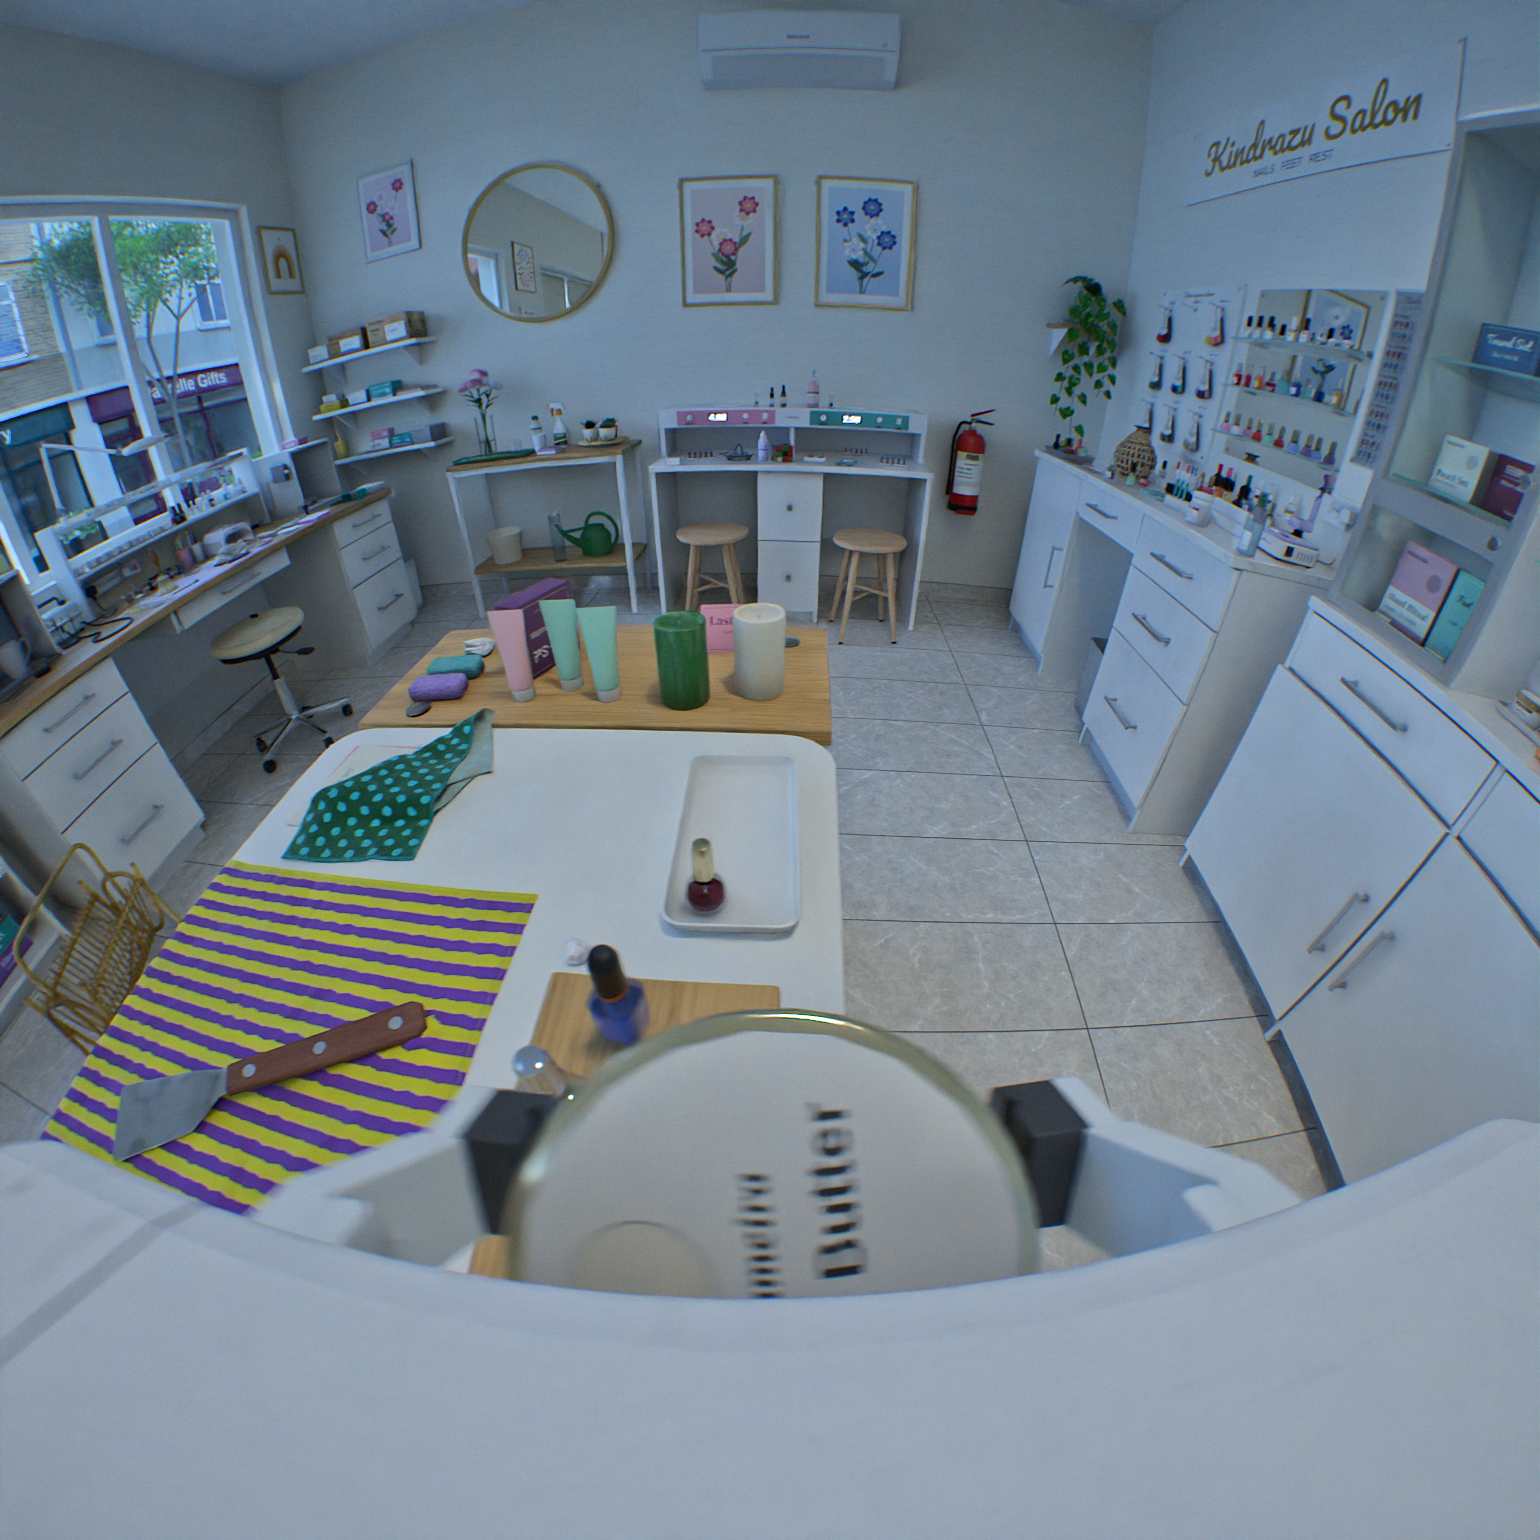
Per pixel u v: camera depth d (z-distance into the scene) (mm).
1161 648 1474
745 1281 61
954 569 3005
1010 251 1957
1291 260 1056
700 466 2292
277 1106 357
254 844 577
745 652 767
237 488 2070
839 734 2066
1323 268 956
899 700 2247
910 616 2700
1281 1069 1066
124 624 1270
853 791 1831
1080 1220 70
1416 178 567
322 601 2320
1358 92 573
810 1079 71
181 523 1680
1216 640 1251
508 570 2770
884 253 2024
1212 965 1304
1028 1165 72
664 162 1799
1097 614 2222
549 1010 347
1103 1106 75
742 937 502
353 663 2550
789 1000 455
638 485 2782
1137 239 1792
